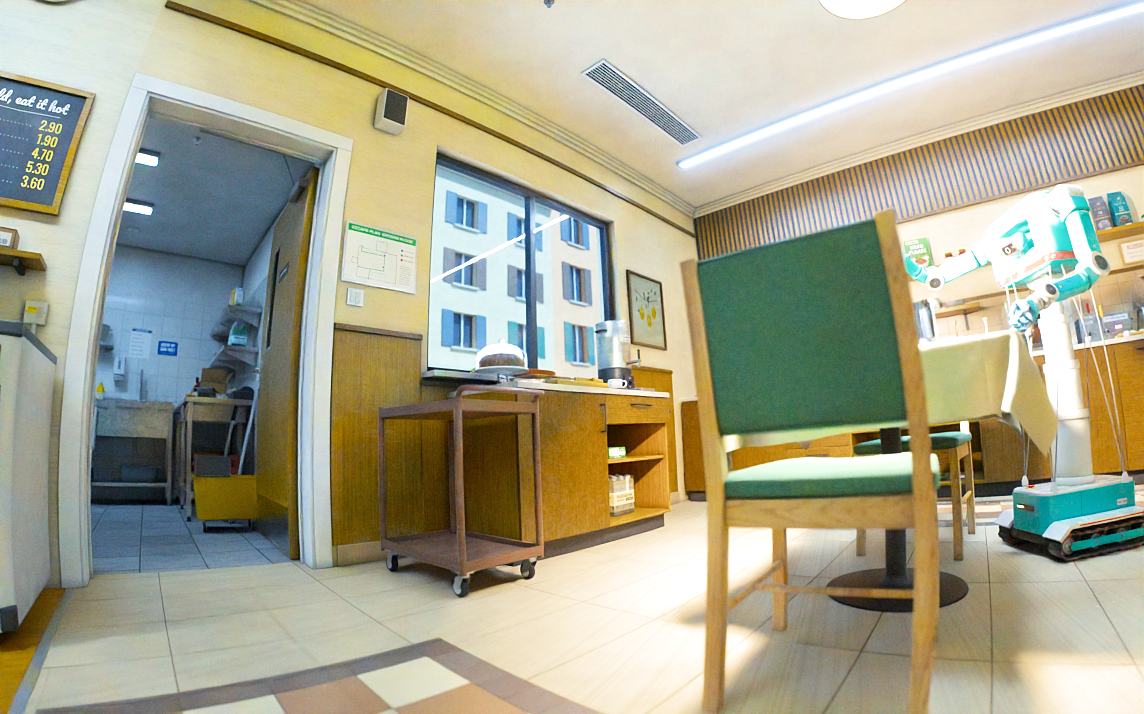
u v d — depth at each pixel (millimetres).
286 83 2157
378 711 852
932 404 1061
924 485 697
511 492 2203
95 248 1480
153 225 3614
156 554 1910
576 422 2493
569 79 3072
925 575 663
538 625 1400
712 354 954
